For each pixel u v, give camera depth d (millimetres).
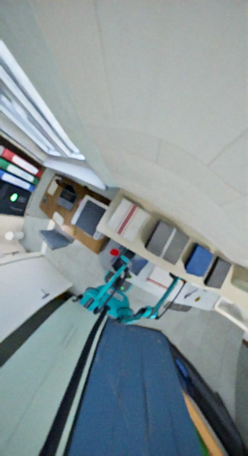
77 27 110
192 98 91
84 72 124
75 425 903
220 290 555
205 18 78
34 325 1301
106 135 218
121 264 713
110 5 94
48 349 964
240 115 90
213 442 1423
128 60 98
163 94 96
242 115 90
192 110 95
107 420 945
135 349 1291
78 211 1211
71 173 839
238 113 89
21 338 1224
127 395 1046
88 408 920
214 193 214
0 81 384
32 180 889
